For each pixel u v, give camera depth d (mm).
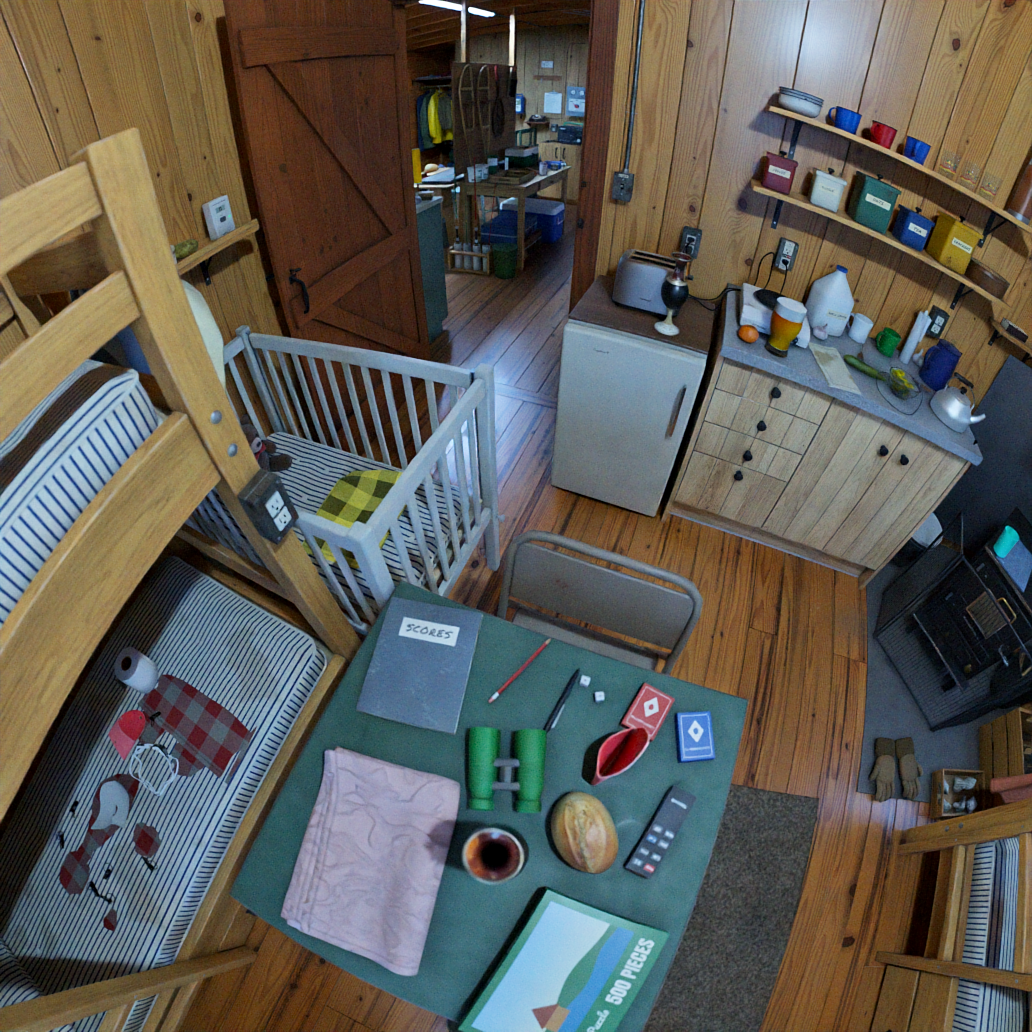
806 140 1036
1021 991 422
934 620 1474
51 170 521
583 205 1555
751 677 1574
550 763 768
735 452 1585
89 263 405
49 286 485
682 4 816
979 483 1573
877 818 1184
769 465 1566
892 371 1190
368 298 1821
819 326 1358
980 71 542
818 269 1379
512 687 855
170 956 634
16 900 532
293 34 764
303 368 1604
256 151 946
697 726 788
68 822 733
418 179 2137
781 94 881
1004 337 1110
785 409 1372
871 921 939
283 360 1379
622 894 618
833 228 1233
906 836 1114
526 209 3792
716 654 1635
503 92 2996
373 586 950
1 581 334
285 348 1319
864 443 1315
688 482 1780
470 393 1104
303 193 1214
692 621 961
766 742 1419
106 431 464
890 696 1476
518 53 3776
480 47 3794
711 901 1086
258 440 1322
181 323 480
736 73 953
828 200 1062
